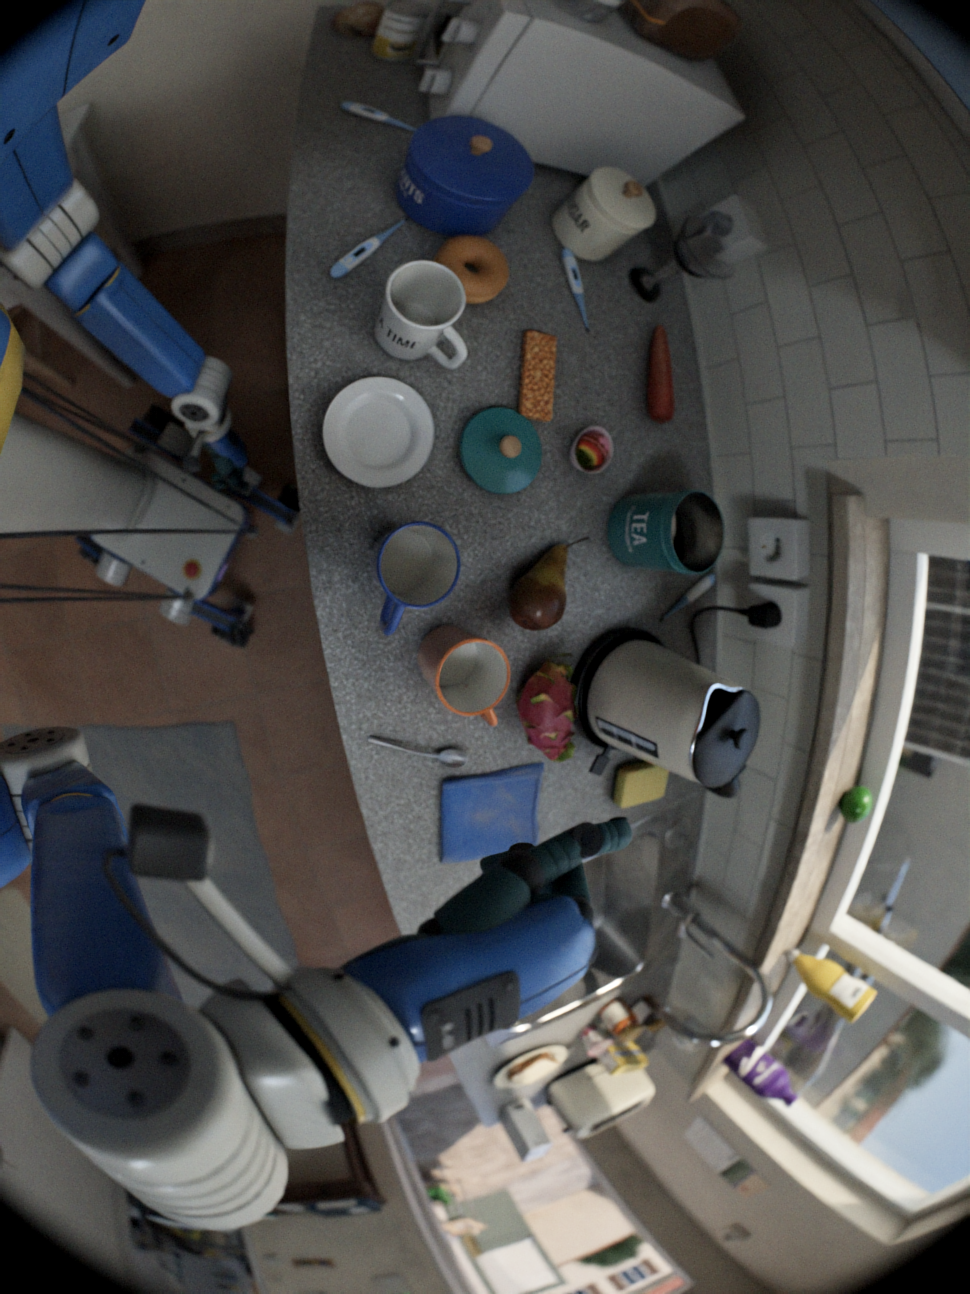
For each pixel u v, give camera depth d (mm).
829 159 270
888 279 301
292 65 382
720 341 583
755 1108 696
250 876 1367
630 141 384
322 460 454
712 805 807
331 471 461
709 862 826
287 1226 741
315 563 472
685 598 674
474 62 242
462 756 576
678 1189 888
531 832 630
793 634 550
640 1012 876
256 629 1268
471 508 529
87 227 181
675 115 313
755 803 699
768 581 610
